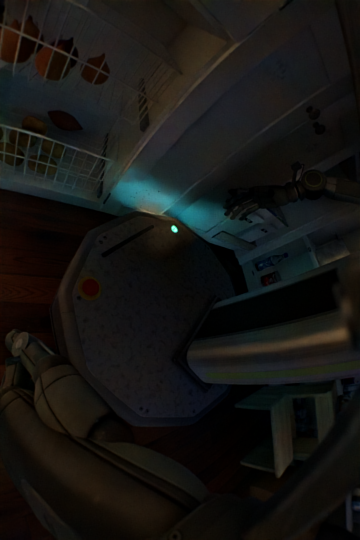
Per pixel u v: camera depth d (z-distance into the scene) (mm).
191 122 363
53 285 510
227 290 649
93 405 71
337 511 566
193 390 409
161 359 389
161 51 419
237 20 169
